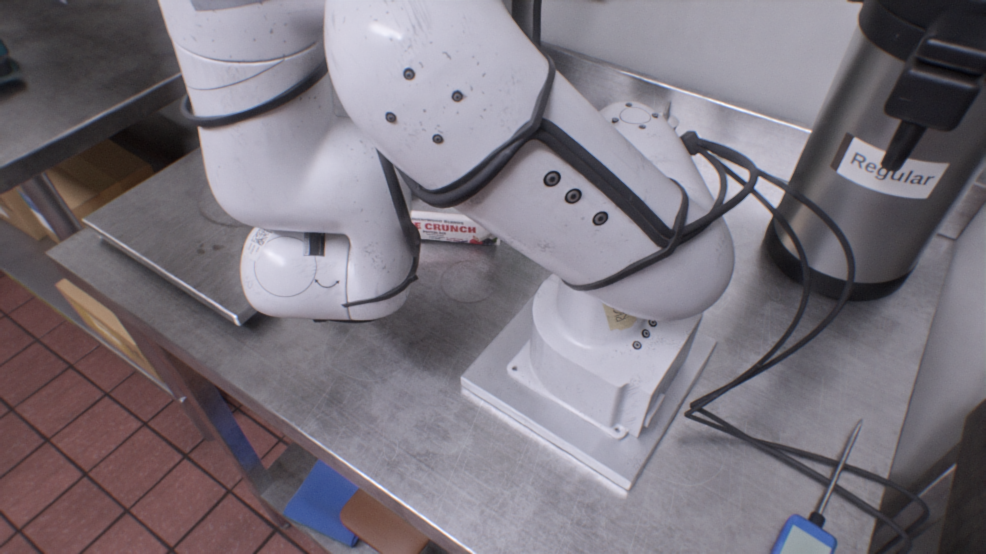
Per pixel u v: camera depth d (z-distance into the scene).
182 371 0.958
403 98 0.244
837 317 0.688
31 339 1.791
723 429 0.583
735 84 0.823
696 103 0.842
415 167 0.273
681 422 0.604
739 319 0.686
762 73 0.794
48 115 0.982
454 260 0.747
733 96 0.834
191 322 0.687
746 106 0.816
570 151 0.263
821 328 0.517
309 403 0.619
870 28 0.542
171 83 1.057
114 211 0.765
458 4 0.240
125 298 0.710
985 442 0.693
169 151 2.019
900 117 0.492
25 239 1.771
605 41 0.890
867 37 0.547
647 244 0.319
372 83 0.243
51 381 1.701
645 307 0.361
